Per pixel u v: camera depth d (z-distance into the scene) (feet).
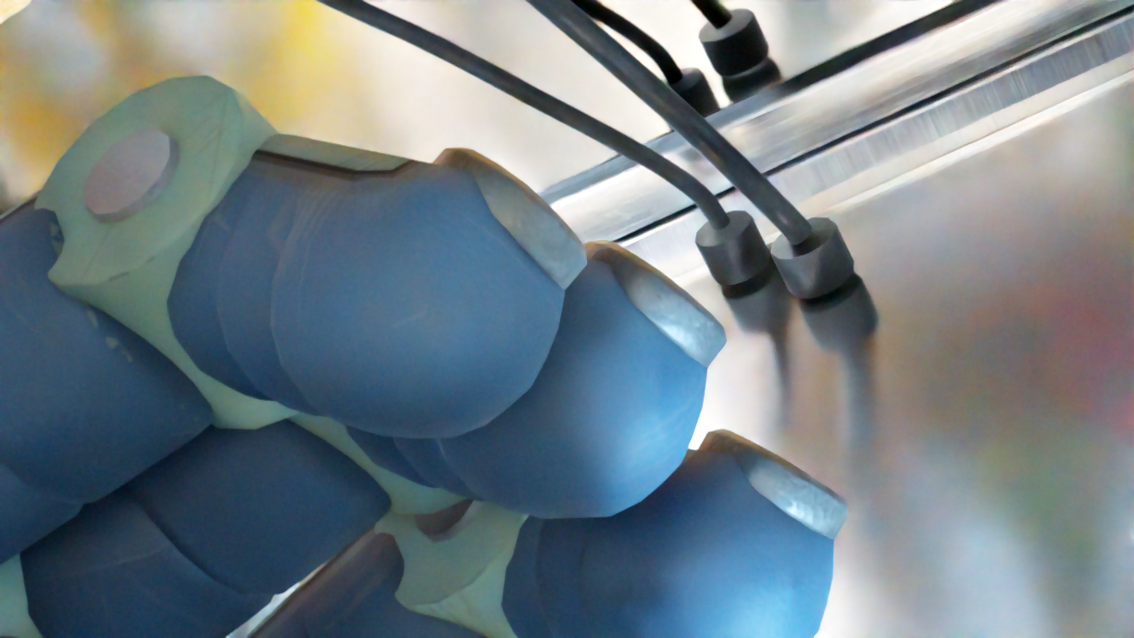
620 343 0.456
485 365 0.418
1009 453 2.440
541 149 2.943
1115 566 2.265
